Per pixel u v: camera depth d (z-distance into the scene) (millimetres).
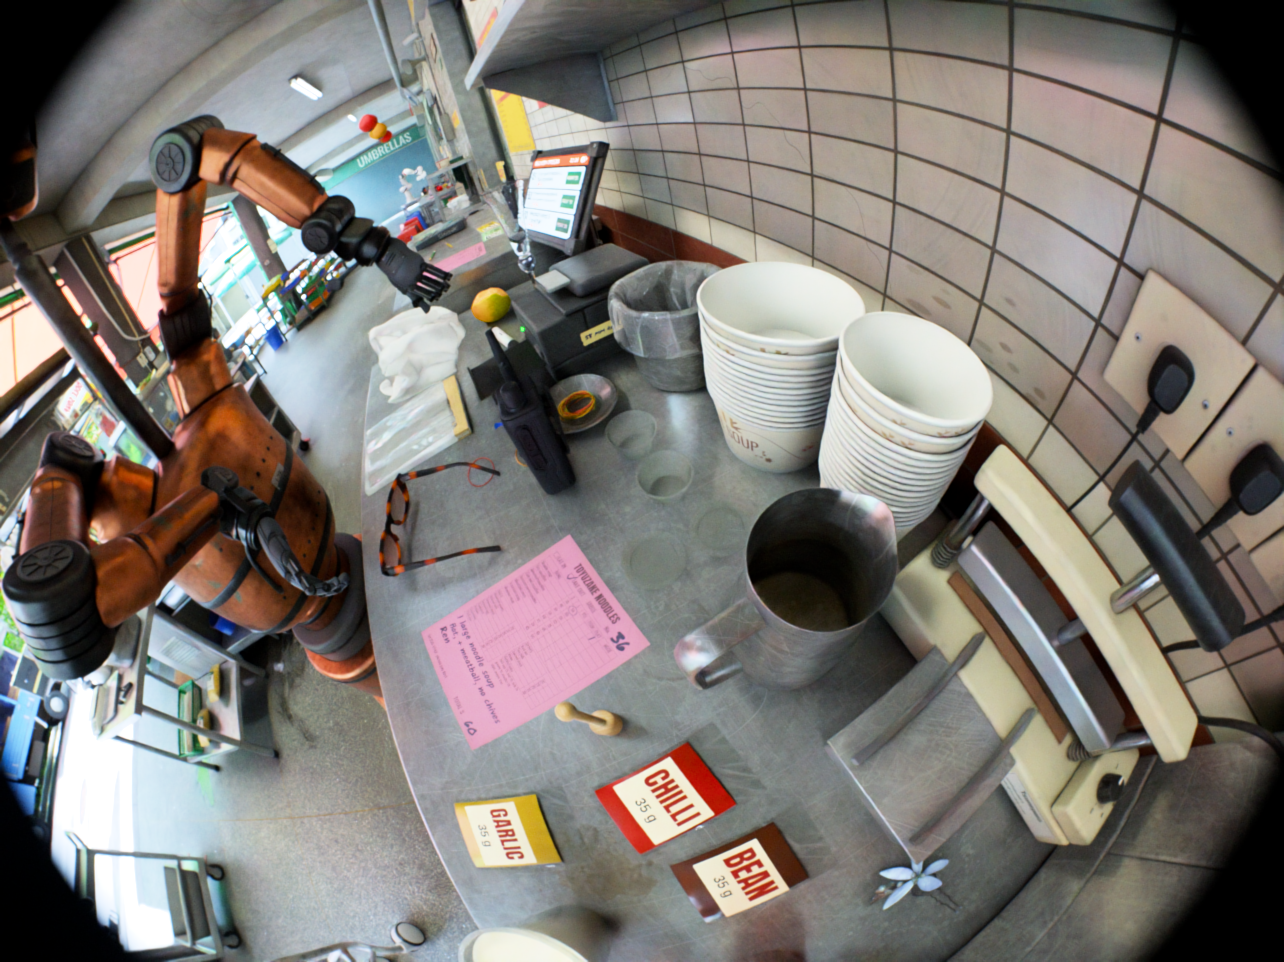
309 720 968
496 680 315
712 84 309
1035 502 148
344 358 2829
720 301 360
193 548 221
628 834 214
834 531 236
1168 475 88
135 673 342
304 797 738
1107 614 93
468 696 306
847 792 207
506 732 283
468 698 305
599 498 420
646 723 278
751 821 211
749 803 221
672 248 649
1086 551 119
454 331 618
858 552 229
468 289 783
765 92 265
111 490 157
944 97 127
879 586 192
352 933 361
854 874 155
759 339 272
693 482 412
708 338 323
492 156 2113
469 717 293
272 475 445
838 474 268
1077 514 188
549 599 359
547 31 232
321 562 541
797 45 187
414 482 486
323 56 1328
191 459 288
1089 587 107
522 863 194
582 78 439
